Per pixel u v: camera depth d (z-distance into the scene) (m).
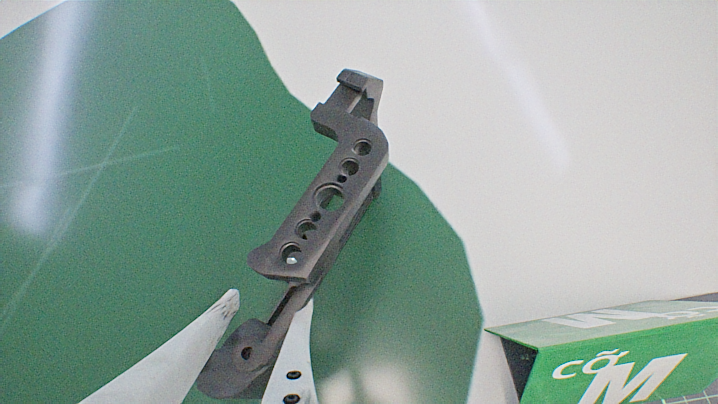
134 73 0.305
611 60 0.279
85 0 0.350
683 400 0.182
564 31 0.294
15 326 0.222
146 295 0.225
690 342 0.143
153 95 0.293
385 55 0.296
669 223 0.223
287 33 0.314
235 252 0.233
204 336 0.114
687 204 0.227
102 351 0.212
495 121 0.262
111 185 0.260
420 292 0.215
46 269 0.236
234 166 0.260
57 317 0.222
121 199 0.254
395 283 0.218
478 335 0.203
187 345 0.104
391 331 0.207
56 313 0.223
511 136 0.256
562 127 0.256
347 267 0.224
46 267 0.237
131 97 0.294
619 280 0.211
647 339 0.137
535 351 0.195
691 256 0.214
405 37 0.303
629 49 0.282
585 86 0.270
